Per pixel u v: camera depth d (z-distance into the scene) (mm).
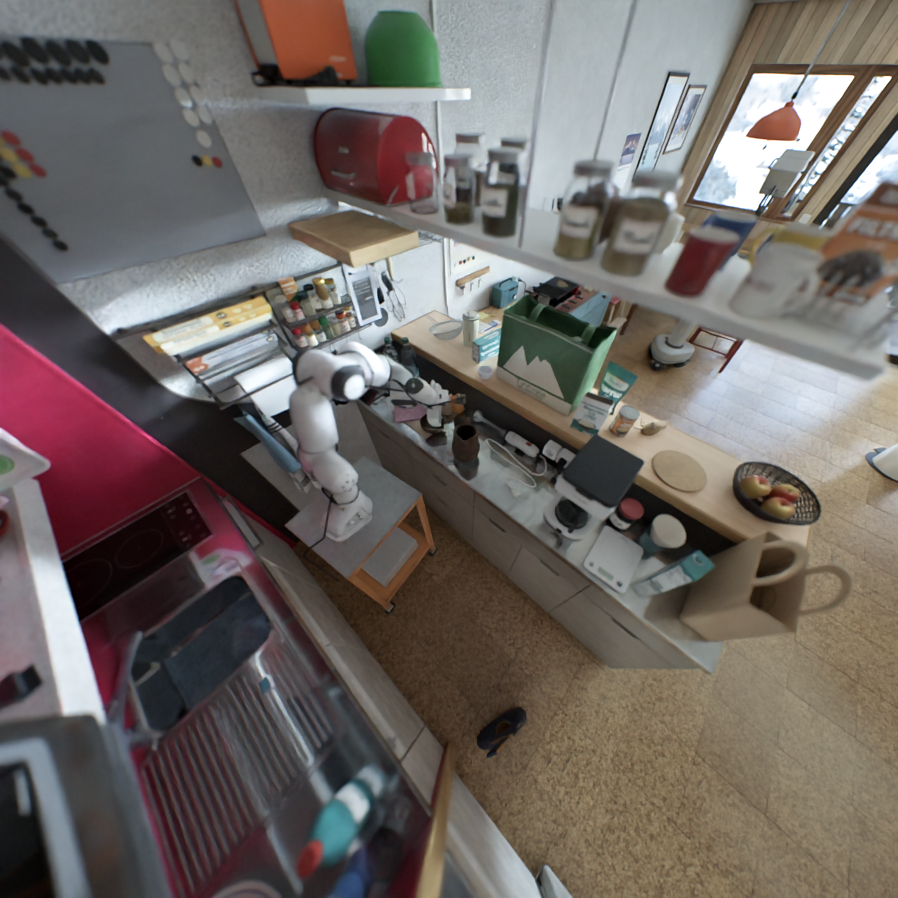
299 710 823
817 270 576
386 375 978
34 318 757
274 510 1702
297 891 637
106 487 1052
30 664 577
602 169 562
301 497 1817
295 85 743
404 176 898
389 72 875
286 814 702
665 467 1083
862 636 1732
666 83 2305
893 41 2399
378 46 846
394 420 1490
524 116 1526
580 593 1222
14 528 747
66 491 978
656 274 647
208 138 802
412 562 1729
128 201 766
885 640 1721
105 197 738
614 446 998
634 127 2331
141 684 871
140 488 1133
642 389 3072
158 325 913
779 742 1446
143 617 946
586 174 574
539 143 1698
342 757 762
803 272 461
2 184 633
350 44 816
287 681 862
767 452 2581
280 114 888
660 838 1256
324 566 1916
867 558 2018
